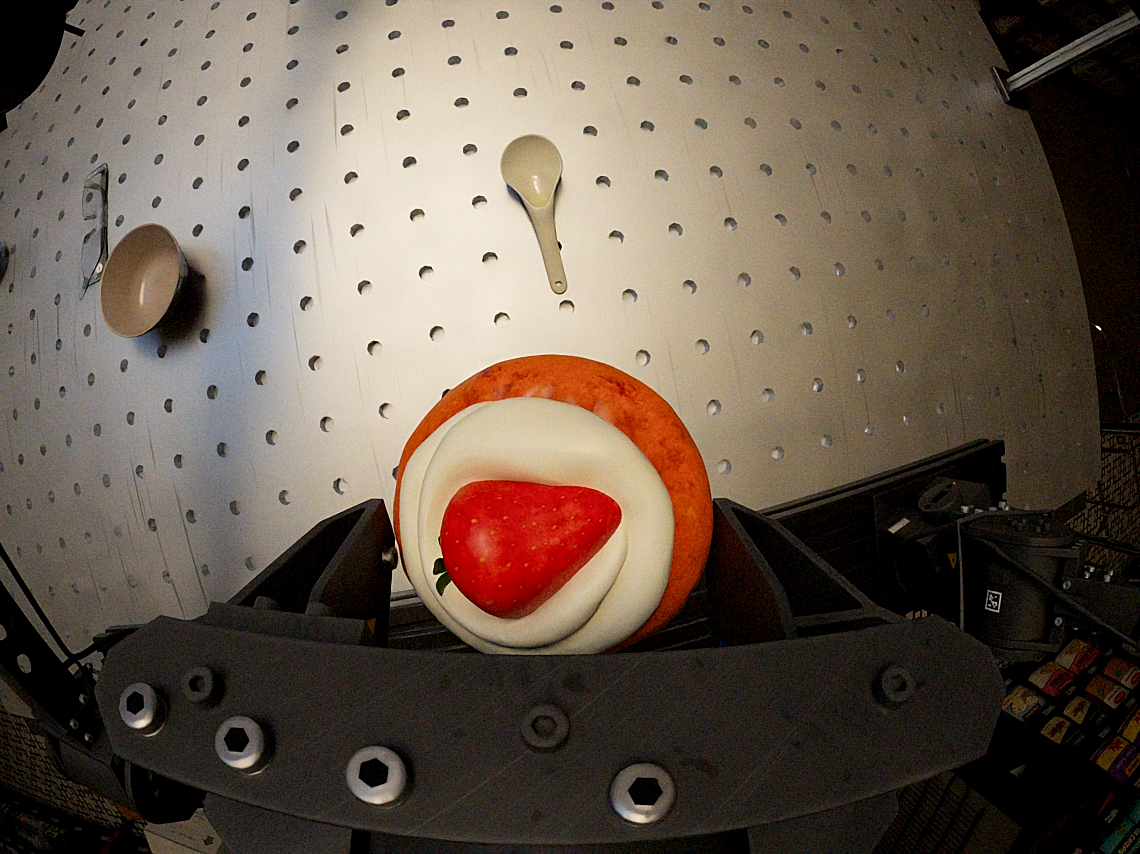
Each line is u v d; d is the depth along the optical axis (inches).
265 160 15.51
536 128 16.40
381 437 16.46
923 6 17.73
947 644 2.05
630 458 3.99
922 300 18.11
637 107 16.68
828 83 17.33
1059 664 53.34
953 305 18.66
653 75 16.67
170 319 14.79
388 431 16.47
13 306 14.32
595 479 4.02
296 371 16.08
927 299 18.14
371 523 4.42
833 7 17.22
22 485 14.82
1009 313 18.70
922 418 18.32
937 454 18.28
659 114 16.77
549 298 16.75
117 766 7.25
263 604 2.39
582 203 16.69
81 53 13.64
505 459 4.03
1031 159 18.73
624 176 16.77
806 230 17.47
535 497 3.93
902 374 18.13
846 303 17.75
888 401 18.11
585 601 3.91
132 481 15.55
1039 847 15.40
